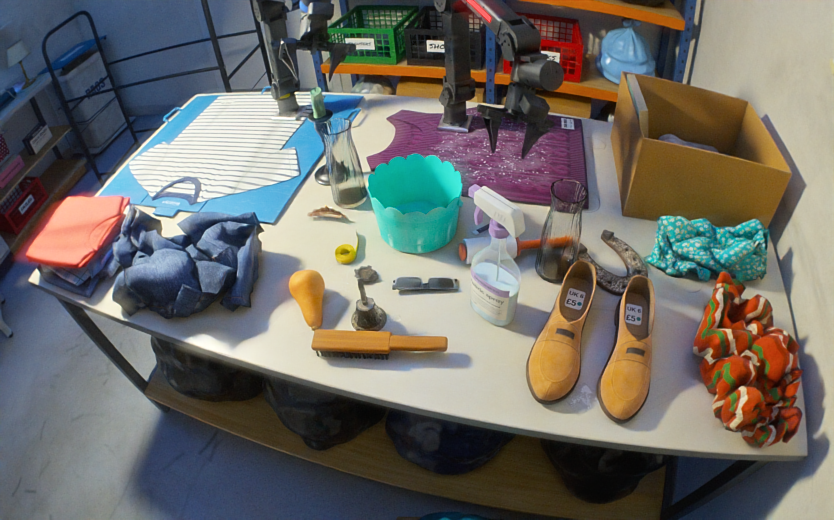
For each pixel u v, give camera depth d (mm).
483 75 2093
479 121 1294
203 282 897
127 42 2973
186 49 2933
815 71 683
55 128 2823
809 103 737
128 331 2002
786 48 816
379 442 1400
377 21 2482
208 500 1466
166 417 1698
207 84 3146
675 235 887
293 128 1355
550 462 1302
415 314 897
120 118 3347
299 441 1416
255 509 1446
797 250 817
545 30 2193
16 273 2377
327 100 1459
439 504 1434
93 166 2539
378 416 1395
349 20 2476
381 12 2430
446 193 1050
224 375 1391
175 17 2728
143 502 1446
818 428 590
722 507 894
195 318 929
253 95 1541
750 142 994
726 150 1127
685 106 1080
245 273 911
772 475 711
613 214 1032
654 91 1083
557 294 898
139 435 1642
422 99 1429
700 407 700
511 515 1381
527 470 1295
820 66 655
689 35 1573
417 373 814
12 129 2589
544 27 2226
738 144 1076
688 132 1135
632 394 701
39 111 2761
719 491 843
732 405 609
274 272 996
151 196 1215
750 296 839
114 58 3125
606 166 1152
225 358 876
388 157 1204
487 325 867
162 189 1225
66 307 1175
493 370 804
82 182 2964
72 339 1988
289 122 1380
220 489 1496
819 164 714
